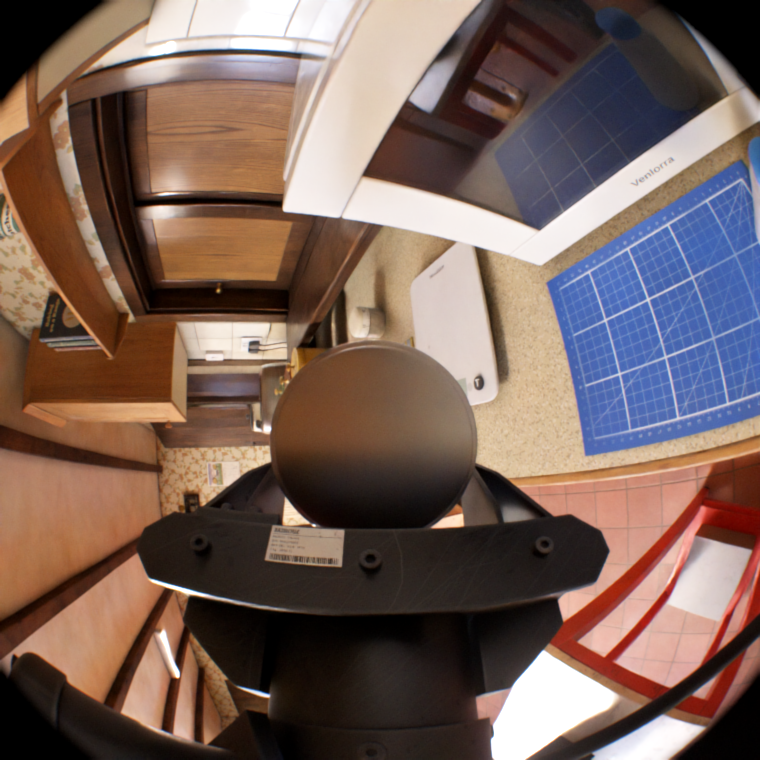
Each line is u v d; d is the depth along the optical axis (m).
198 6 0.158
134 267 0.761
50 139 0.239
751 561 0.364
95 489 1.633
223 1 0.168
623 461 0.247
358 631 0.064
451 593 0.058
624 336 0.244
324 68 0.128
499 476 0.127
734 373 0.145
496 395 0.391
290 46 0.302
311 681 0.054
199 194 0.694
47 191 0.318
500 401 0.402
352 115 0.141
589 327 0.279
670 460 0.201
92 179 0.398
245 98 0.461
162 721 1.094
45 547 0.827
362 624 0.066
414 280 0.551
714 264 0.151
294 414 0.119
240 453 4.069
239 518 0.076
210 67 0.288
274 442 0.119
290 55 0.313
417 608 0.056
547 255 0.296
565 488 1.258
